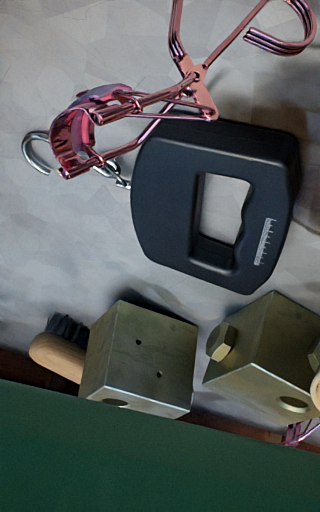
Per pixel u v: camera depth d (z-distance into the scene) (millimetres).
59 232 443
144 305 489
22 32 303
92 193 392
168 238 366
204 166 306
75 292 511
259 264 357
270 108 289
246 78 281
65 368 540
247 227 334
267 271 360
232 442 51
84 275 482
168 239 367
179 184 323
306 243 362
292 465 50
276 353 395
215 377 423
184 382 462
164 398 449
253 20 256
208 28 267
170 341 471
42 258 482
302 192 327
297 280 394
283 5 247
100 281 481
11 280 533
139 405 455
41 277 509
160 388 451
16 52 315
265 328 398
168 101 195
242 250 352
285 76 272
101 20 282
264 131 298
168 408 453
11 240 476
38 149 374
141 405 454
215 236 385
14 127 364
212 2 256
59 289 516
